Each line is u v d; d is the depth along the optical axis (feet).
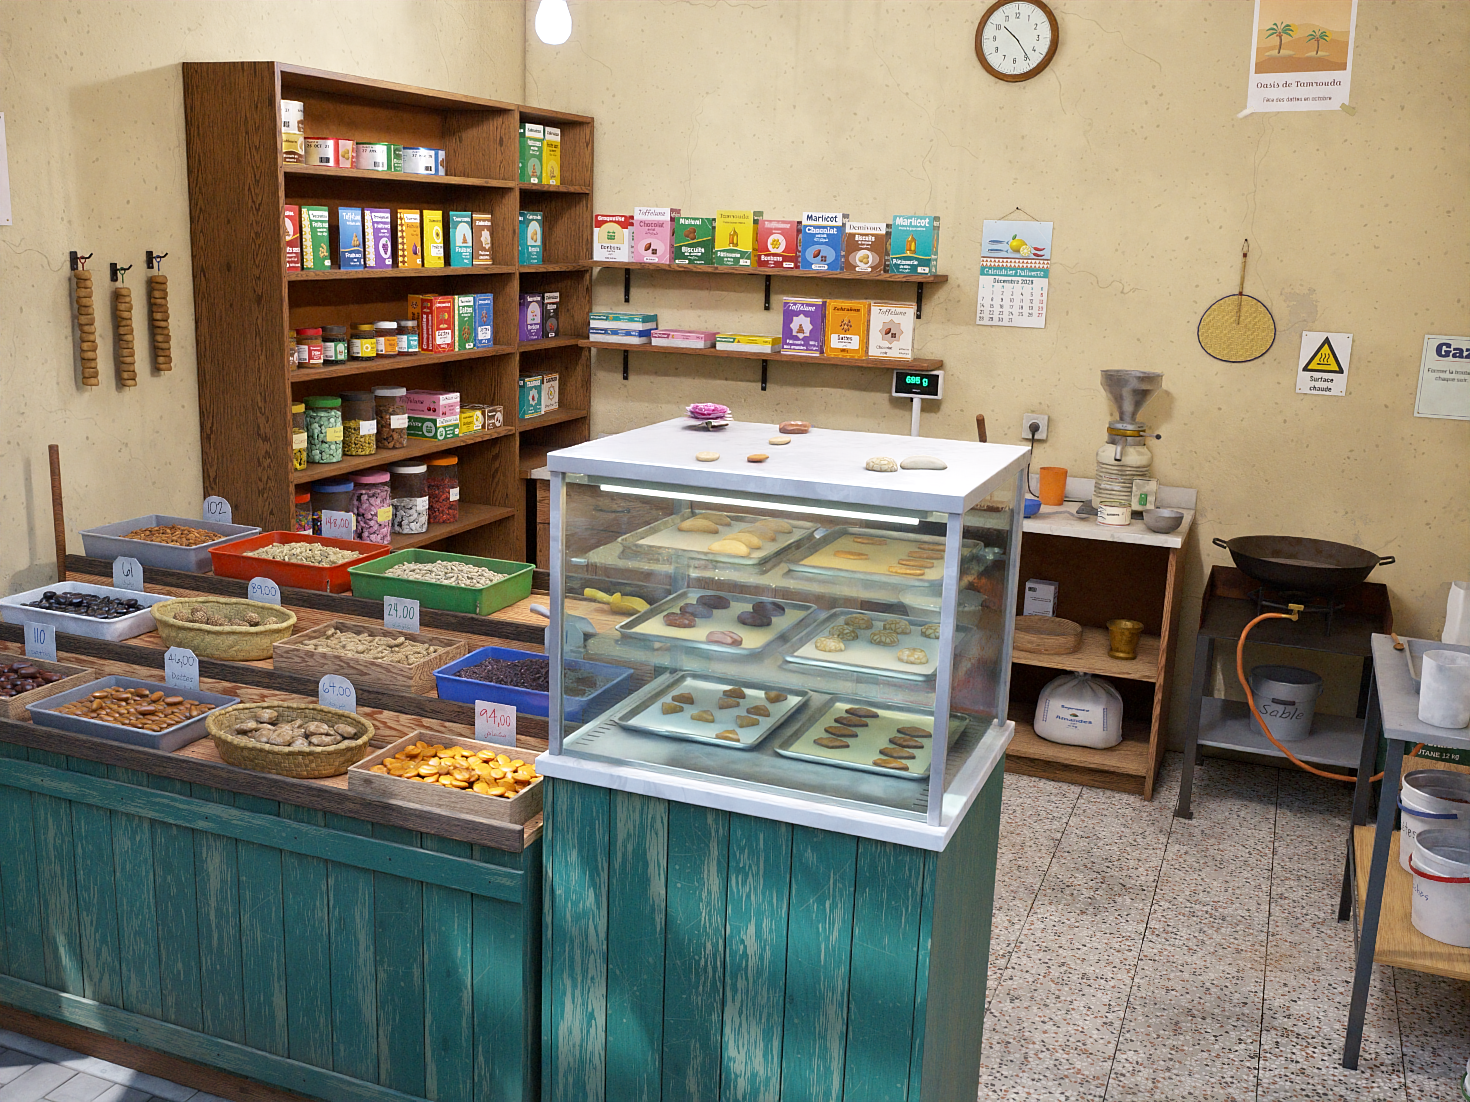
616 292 18.267
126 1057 9.887
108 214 12.173
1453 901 10.273
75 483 12.173
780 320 17.511
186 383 13.254
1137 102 15.499
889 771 7.844
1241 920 12.607
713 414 8.746
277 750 8.803
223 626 10.032
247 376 13.149
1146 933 12.313
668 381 18.234
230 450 13.391
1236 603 15.661
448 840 8.403
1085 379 16.275
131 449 12.717
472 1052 8.653
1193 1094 10.015
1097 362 16.189
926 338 16.873
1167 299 15.776
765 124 17.104
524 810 8.374
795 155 17.040
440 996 8.656
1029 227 16.169
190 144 12.885
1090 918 12.551
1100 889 13.114
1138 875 13.433
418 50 16.009
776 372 17.662
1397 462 15.222
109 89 12.031
